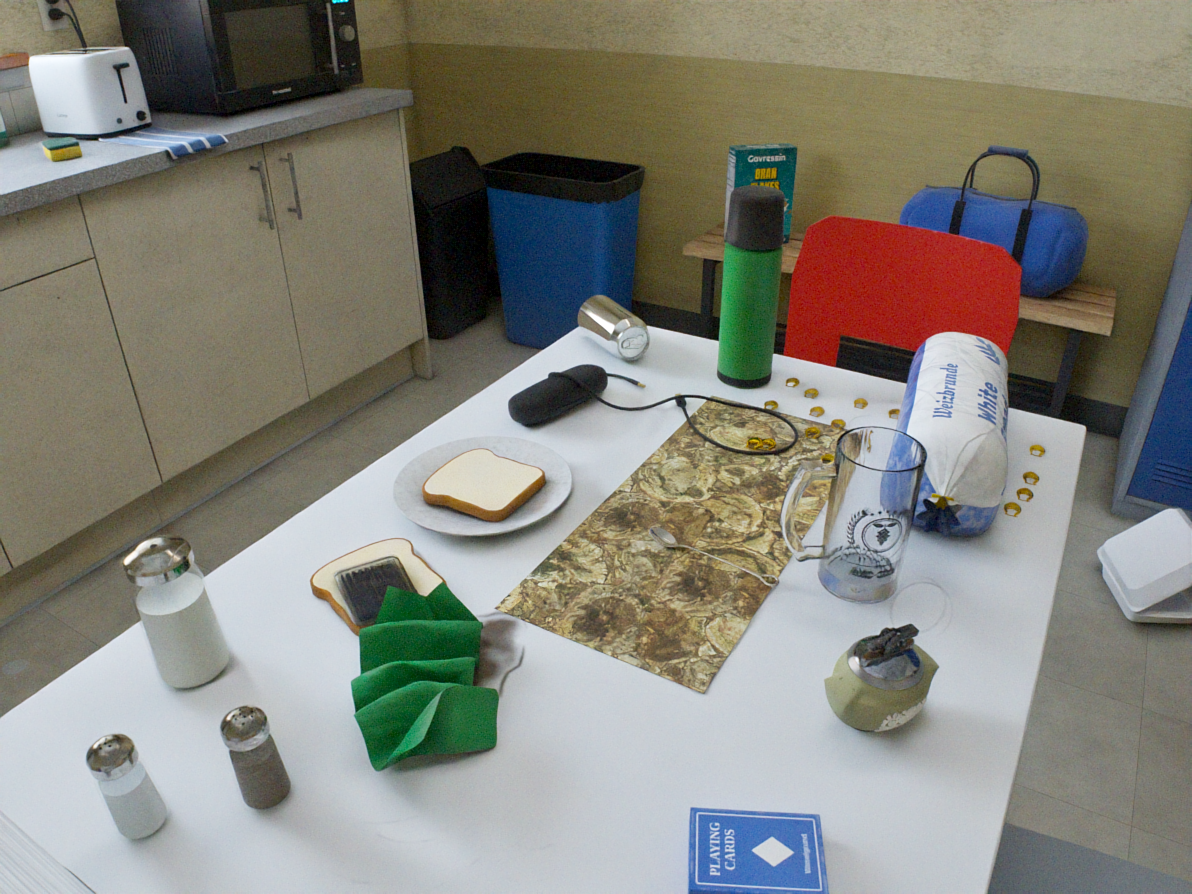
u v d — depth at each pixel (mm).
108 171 1715
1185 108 2051
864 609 817
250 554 899
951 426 858
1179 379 1945
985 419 880
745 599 830
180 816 626
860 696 659
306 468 2418
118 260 1830
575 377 1151
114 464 1950
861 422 1122
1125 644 1775
